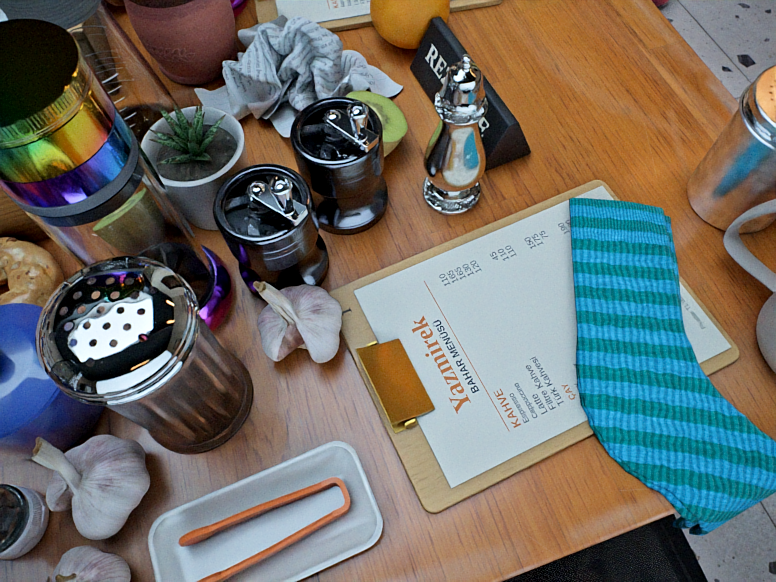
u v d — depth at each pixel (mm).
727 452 348
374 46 530
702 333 385
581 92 497
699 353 379
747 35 1582
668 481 343
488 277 409
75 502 316
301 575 321
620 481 351
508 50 523
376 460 360
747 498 343
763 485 343
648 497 346
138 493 332
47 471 363
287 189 318
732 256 397
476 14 546
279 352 368
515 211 443
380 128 380
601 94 495
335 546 332
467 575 330
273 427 372
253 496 347
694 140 470
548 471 355
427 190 446
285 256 360
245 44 517
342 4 546
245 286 419
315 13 541
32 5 338
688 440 352
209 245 436
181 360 268
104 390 252
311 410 376
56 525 348
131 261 275
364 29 540
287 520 342
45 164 240
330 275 421
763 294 405
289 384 384
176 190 387
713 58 1546
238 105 475
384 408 351
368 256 428
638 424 355
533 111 489
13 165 237
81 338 253
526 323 392
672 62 511
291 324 363
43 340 258
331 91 484
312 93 488
